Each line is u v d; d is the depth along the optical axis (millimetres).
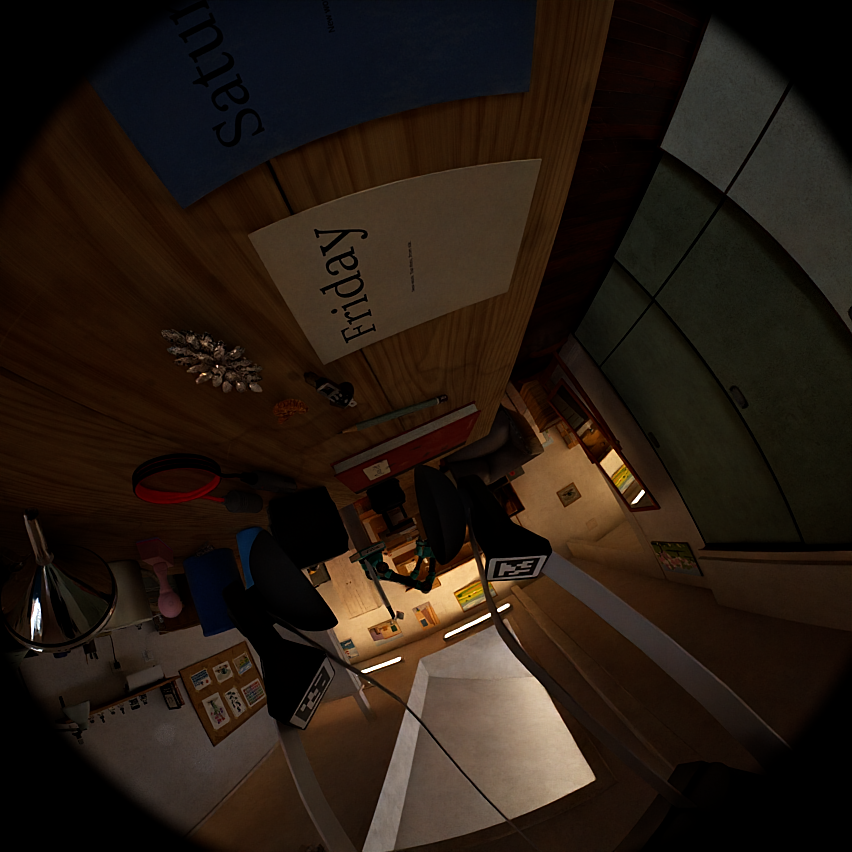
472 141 102
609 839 466
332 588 5117
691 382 1452
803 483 860
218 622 387
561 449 5733
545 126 104
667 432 1812
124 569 287
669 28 373
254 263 110
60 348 77
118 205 58
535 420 3140
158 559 288
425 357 252
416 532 4638
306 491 400
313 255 121
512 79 78
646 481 2280
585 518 5236
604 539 4902
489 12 51
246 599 67
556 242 1297
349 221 115
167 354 120
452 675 3659
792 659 691
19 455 90
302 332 161
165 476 202
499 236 162
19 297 50
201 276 100
